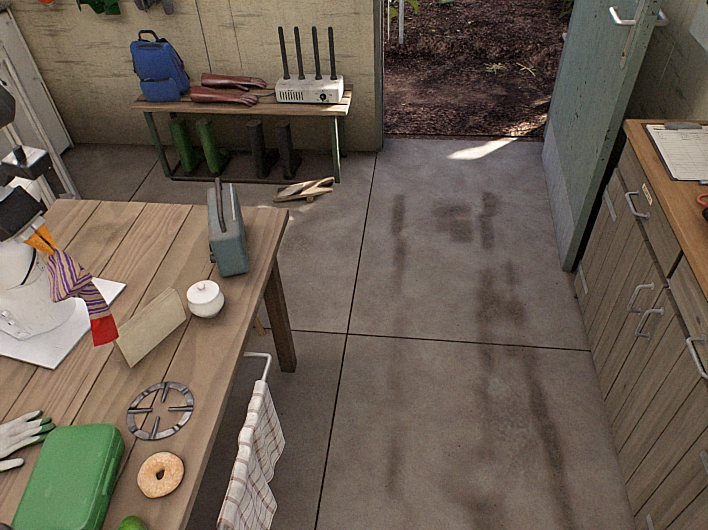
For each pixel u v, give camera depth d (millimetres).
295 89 2703
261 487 1238
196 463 1050
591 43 2217
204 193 2989
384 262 2516
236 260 1384
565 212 2416
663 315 1436
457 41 4190
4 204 791
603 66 2023
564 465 1769
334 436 1879
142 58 2682
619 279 1755
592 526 1628
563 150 2555
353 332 2216
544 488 1717
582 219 2193
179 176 3113
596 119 2057
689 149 1588
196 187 3035
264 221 1596
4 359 1260
